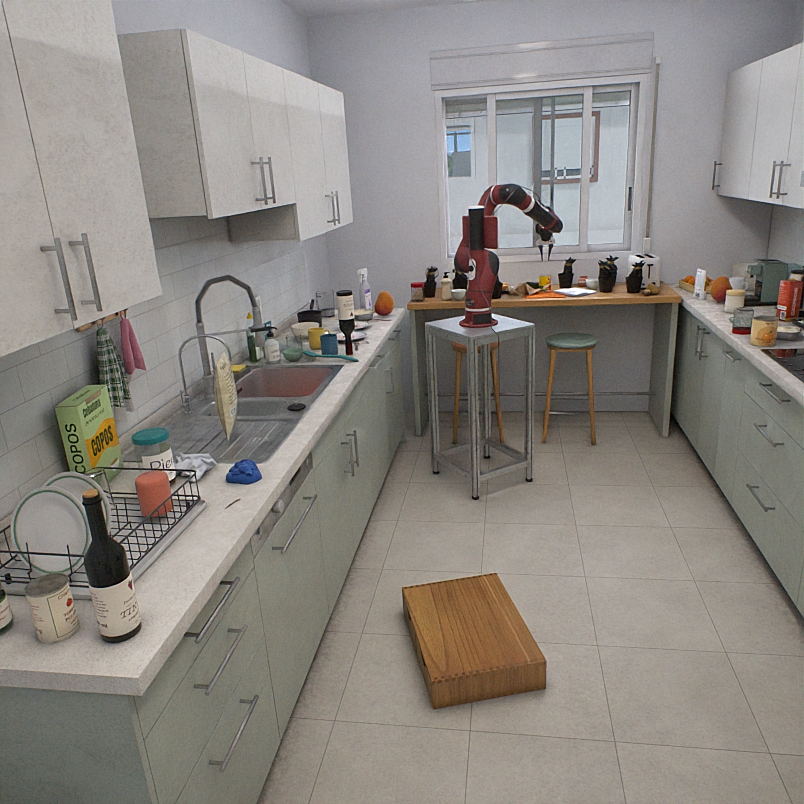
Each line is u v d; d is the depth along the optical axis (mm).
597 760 2047
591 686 2334
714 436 3517
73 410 1829
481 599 2639
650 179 4263
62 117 1432
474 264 3500
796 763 1996
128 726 1260
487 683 2281
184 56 2012
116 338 2201
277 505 1990
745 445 3052
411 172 4499
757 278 3728
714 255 4384
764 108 3454
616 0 3998
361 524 3171
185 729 1457
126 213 1669
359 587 2969
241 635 1651
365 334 3512
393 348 4052
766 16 3911
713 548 3095
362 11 4190
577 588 2869
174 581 1482
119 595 1267
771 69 3360
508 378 4871
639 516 3407
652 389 4629
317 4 3948
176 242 2599
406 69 4295
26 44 1326
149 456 1877
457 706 2283
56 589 1282
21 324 1309
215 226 2943
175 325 2588
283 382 3088
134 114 2085
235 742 1616
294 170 2969
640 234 4410
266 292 3554
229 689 1684
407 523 3478
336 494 2720
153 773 1326
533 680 2313
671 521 3343
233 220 3063
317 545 2452
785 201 3195
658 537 3211
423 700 2318
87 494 1218
